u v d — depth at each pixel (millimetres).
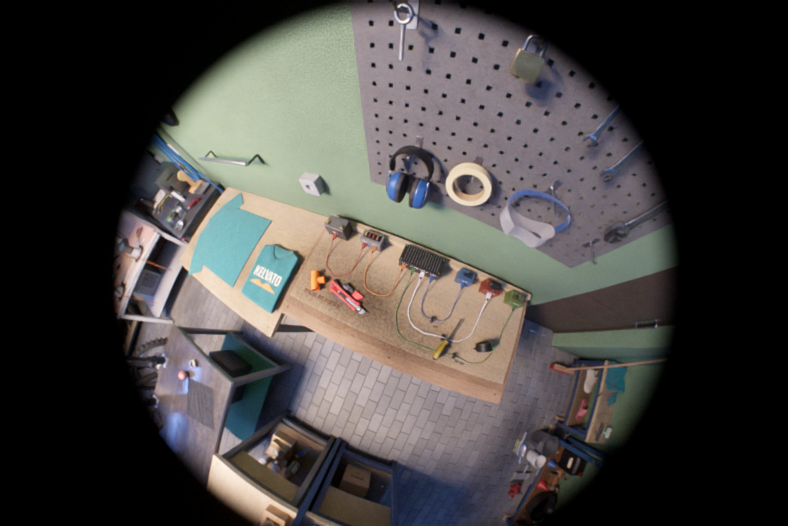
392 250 874
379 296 809
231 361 1117
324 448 1101
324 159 548
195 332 983
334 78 269
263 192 977
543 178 303
